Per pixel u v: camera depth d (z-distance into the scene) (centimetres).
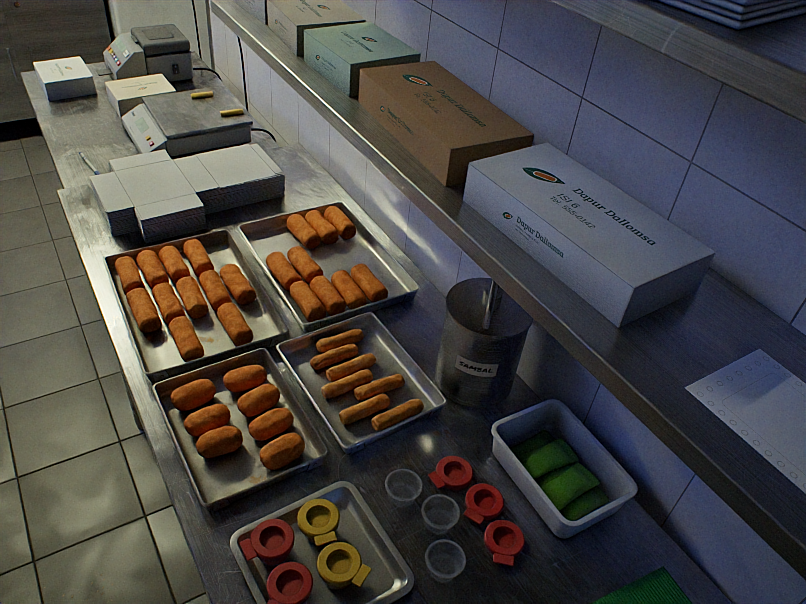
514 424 109.4
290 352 122.8
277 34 130.9
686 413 63.7
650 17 52.2
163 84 200.6
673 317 74.8
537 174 85.3
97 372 229.2
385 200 155.3
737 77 47.4
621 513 103.1
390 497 101.7
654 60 82.0
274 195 162.6
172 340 122.8
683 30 50.1
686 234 77.6
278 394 111.7
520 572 94.2
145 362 117.9
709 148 78.9
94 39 332.0
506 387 115.8
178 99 189.1
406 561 93.9
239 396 114.0
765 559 88.7
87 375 227.6
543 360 119.7
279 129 202.7
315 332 123.9
